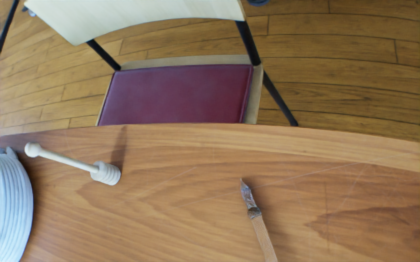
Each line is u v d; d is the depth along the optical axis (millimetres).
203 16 433
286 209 216
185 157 267
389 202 172
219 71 550
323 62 831
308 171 208
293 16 887
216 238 245
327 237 197
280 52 918
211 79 558
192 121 573
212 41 1072
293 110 893
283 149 219
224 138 248
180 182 268
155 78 635
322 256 198
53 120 1568
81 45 1522
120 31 1363
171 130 277
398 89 689
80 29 556
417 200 160
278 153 221
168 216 272
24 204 356
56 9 495
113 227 305
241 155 238
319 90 842
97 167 286
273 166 223
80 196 335
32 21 1924
